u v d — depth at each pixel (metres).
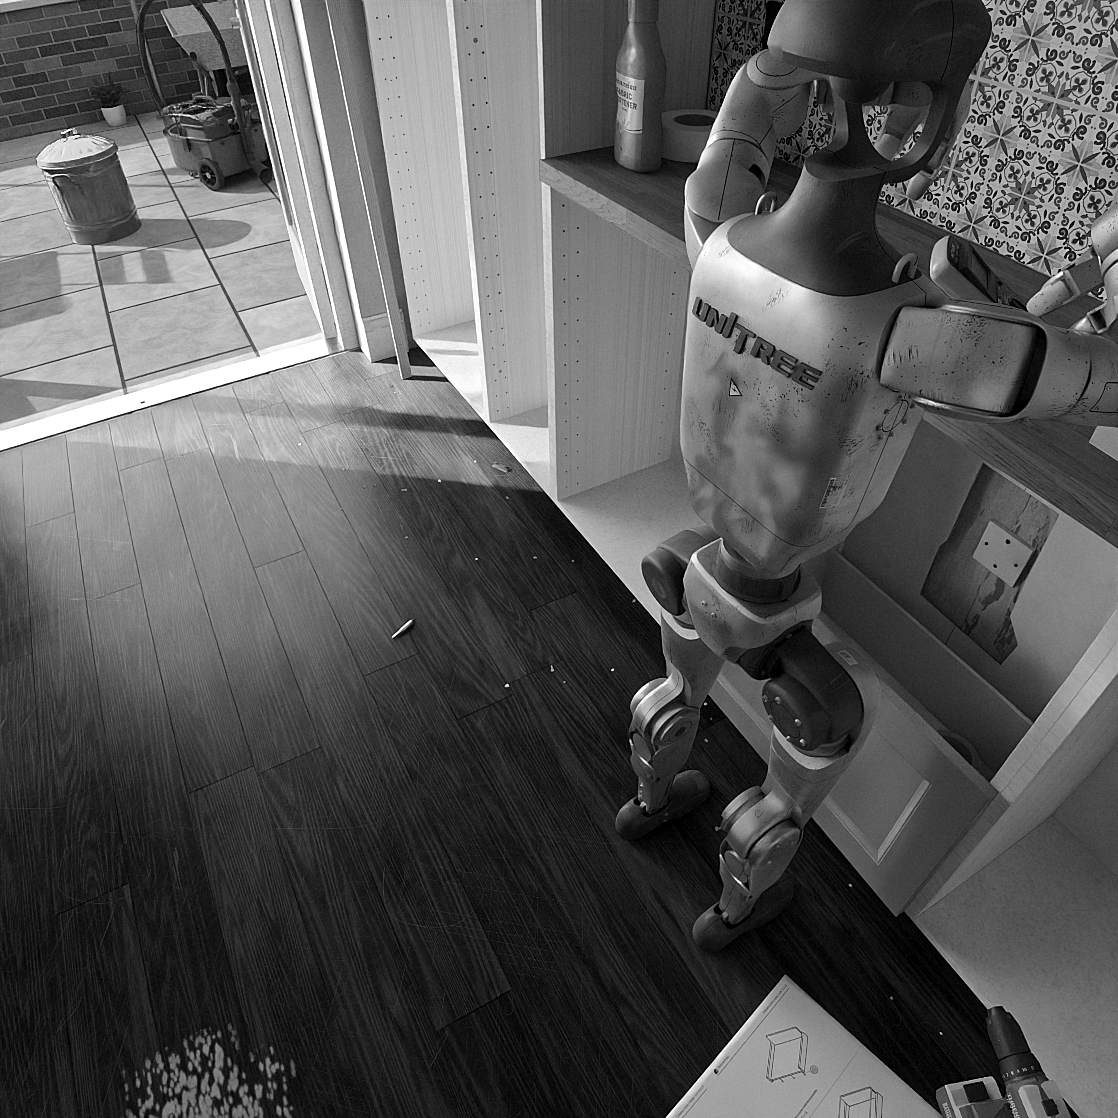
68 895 1.347
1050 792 1.088
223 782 1.513
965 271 0.798
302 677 1.698
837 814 1.280
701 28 1.387
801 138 1.319
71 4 4.715
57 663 1.734
